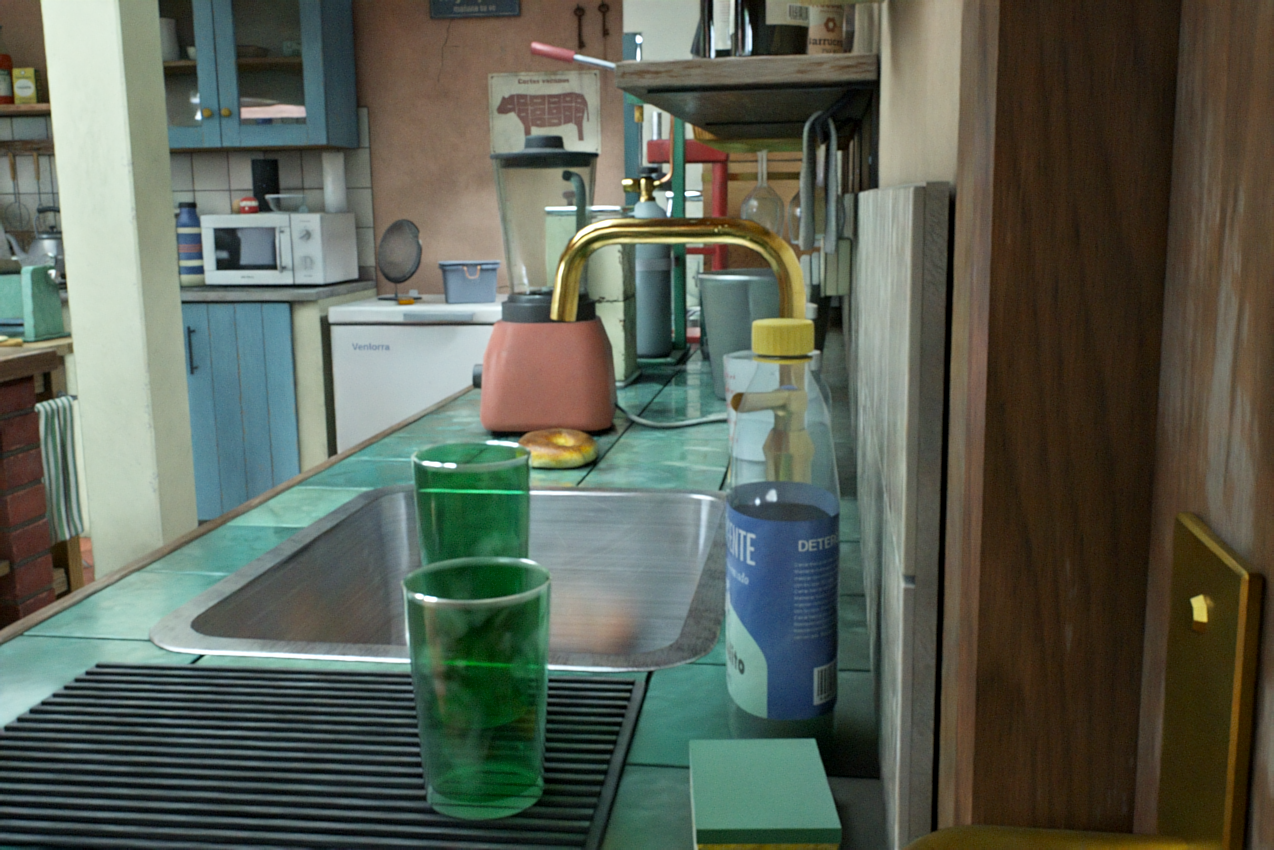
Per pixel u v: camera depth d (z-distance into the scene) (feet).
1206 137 0.839
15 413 7.997
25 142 16.263
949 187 1.607
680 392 6.364
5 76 15.850
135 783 2.092
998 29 0.944
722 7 5.220
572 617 4.251
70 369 14.770
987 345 0.985
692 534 4.150
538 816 1.971
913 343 1.515
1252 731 0.730
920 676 1.580
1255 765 0.728
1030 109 0.950
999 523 1.008
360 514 4.015
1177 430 0.900
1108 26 0.932
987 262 0.976
